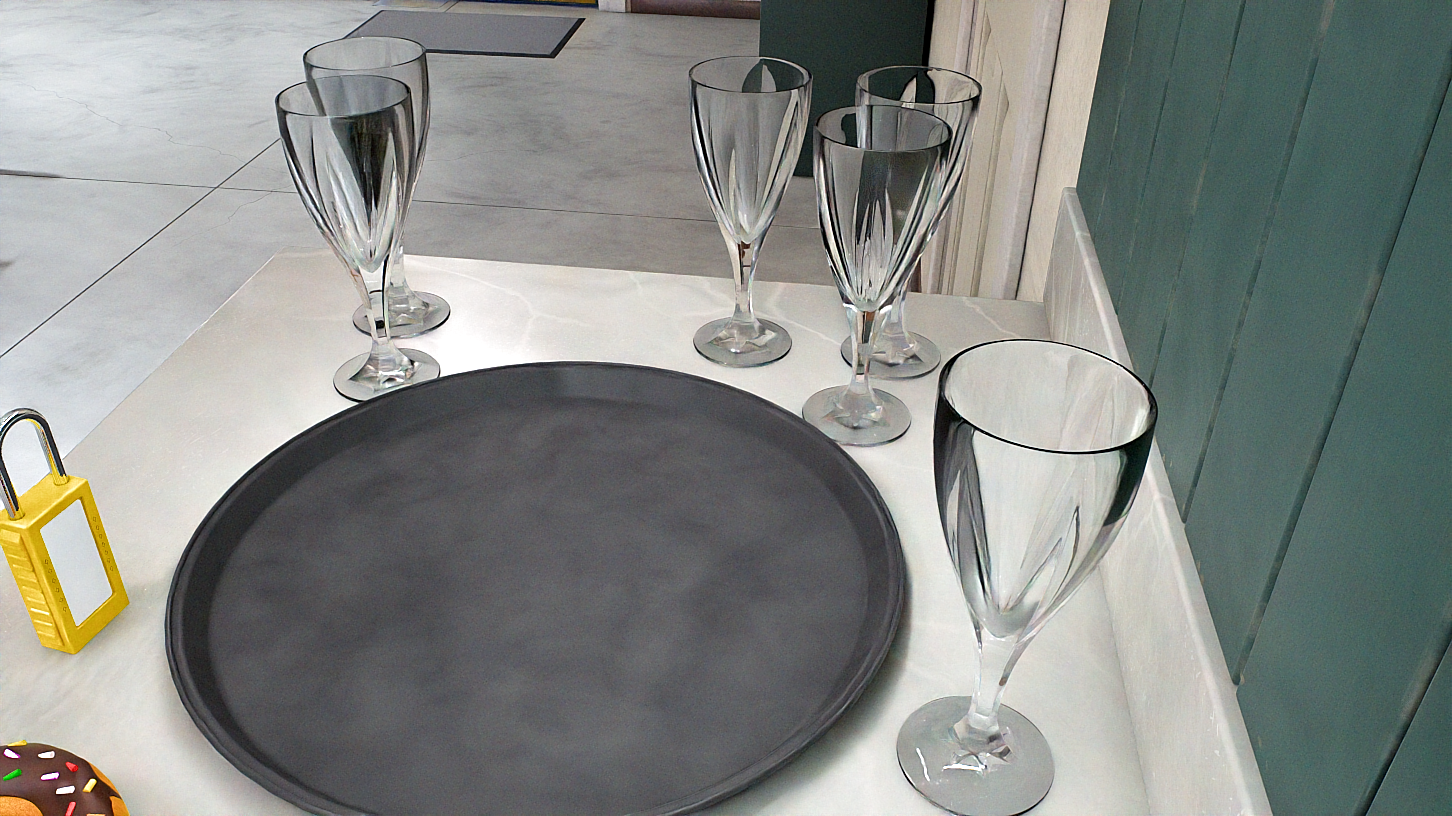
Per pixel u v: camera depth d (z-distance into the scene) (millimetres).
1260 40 441
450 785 478
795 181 3480
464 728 504
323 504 633
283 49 4525
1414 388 299
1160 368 547
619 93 4139
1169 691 465
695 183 3451
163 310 2734
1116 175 675
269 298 840
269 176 3436
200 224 3143
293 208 3243
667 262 3001
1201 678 427
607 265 2979
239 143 3660
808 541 616
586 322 820
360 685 523
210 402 724
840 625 563
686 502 642
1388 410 313
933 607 581
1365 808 309
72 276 2872
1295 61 403
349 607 566
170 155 3565
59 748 454
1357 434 330
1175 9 571
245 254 2993
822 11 3247
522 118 3899
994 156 1539
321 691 520
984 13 1799
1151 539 511
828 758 500
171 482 654
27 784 435
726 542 614
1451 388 280
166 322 2686
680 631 557
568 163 3565
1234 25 475
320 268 882
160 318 2701
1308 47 391
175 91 4080
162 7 5036
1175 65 563
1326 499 348
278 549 601
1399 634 296
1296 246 389
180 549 606
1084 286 707
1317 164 376
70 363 2525
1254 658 395
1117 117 686
